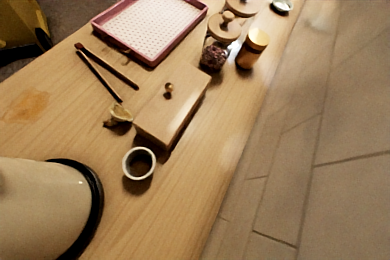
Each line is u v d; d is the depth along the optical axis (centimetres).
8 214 14.7
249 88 48.6
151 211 32.0
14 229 15.2
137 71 44.7
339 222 11.1
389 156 10.5
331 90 19.8
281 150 23.2
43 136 34.3
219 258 23.4
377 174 10.5
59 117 36.4
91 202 28.3
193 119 41.5
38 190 18.2
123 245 29.2
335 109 17.4
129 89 42.1
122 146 36.1
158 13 54.6
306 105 23.4
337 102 17.7
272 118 33.1
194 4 58.9
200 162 37.4
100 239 29.0
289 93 31.7
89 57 44.1
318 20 39.1
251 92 48.1
